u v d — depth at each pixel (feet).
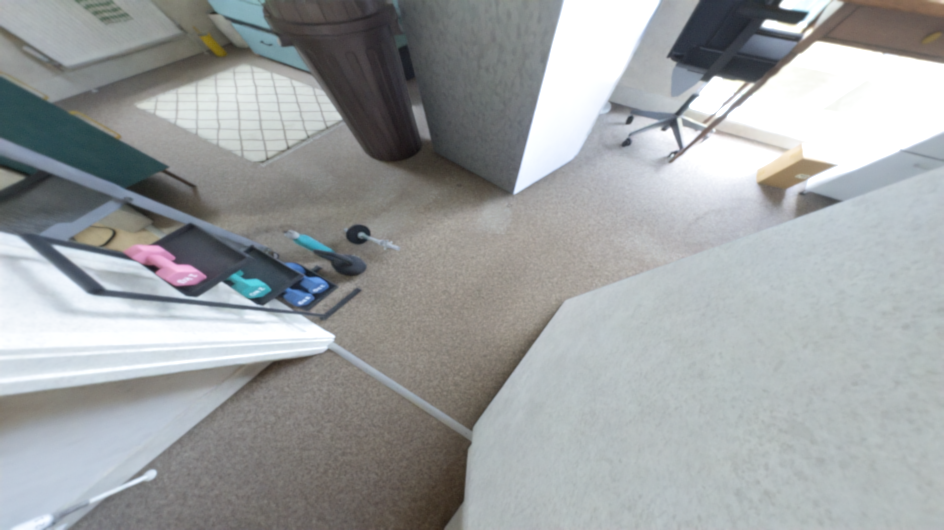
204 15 6.184
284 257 3.631
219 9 5.362
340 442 2.590
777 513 0.443
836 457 0.432
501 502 1.193
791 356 0.601
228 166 4.521
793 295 0.706
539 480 1.071
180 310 1.900
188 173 4.437
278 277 2.373
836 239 0.717
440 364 2.947
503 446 1.634
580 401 1.242
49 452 1.692
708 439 0.625
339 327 3.153
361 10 2.504
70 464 1.881
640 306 1.423
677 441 0.687
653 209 4.057
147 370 1.388
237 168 4.497
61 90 5.442
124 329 1.404
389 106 3.541
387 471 2.479
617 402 1.007
